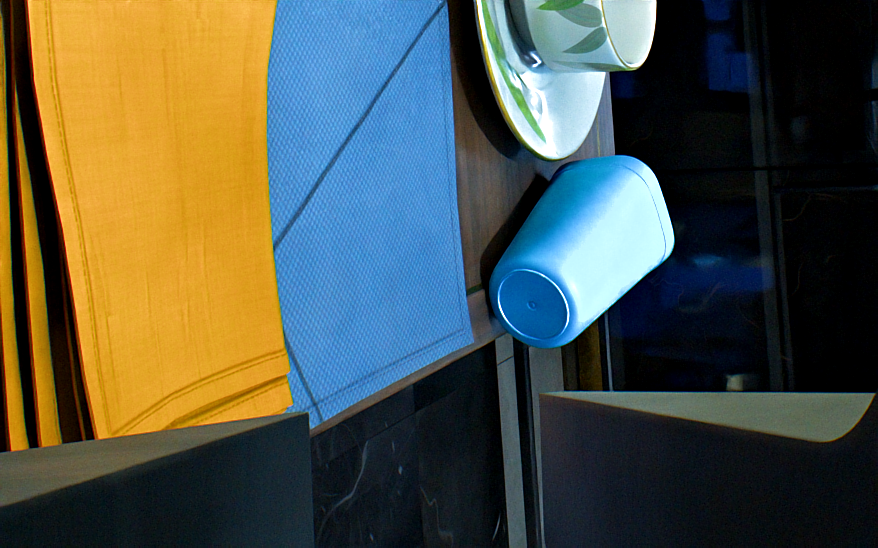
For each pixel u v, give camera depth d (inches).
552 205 28.48
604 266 27.41
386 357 23.52
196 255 18.47
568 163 30.20
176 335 17.79
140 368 16.76
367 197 23.37
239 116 19.59
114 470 2.29
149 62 17.67
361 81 23.47
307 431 3.83
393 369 23.70
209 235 18.78
